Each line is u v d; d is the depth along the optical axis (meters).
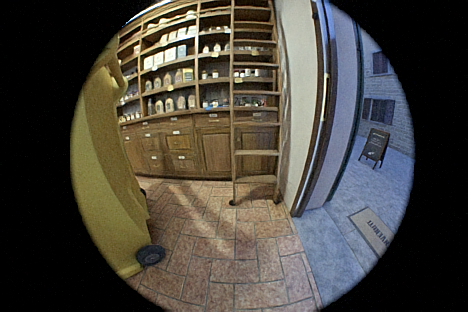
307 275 0.385
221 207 0.973
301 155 0.728
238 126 1.051
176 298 0.257
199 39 0.853
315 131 0.556
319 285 0.303
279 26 0.733
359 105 0.534
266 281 0.400
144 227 0.445
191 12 0.662
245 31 0.808
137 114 1.160
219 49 0.930
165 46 0.860
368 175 1.214
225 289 0.359
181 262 0.476
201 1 0.578
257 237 0.691
